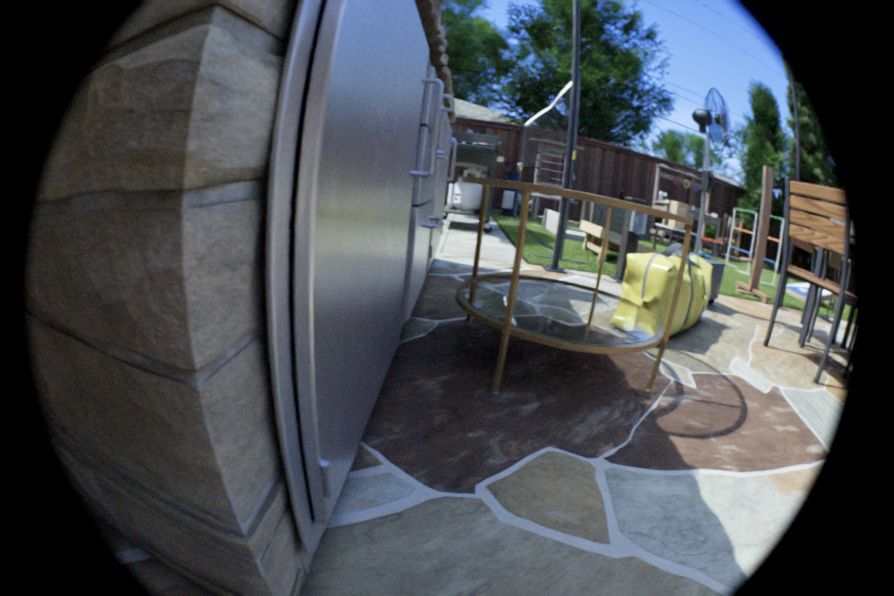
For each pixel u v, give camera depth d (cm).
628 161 721.6
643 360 122.3
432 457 69.7
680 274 89.9
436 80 69.2
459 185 399.6
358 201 40.1
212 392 21.1
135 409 21.1
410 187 77.8
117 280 17.6
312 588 37.0
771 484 52.3
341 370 41.3
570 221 692.4
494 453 72.4
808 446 61.1
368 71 34.2
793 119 561.2
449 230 393.4
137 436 22.0
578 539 49.9
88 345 20.1
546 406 91.1
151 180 15.6
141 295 17.7
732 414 85.1
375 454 68.8
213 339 20.4
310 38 23.3
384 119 45.3
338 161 31.4
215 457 21.4
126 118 14.6
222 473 22.0
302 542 35.1
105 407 21.7
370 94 36.8
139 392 20.5
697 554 40.8
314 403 32.9
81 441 24.8
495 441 76.3
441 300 165.2
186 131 15.2
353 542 47.1
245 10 15.6
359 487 59.1
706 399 94.8
